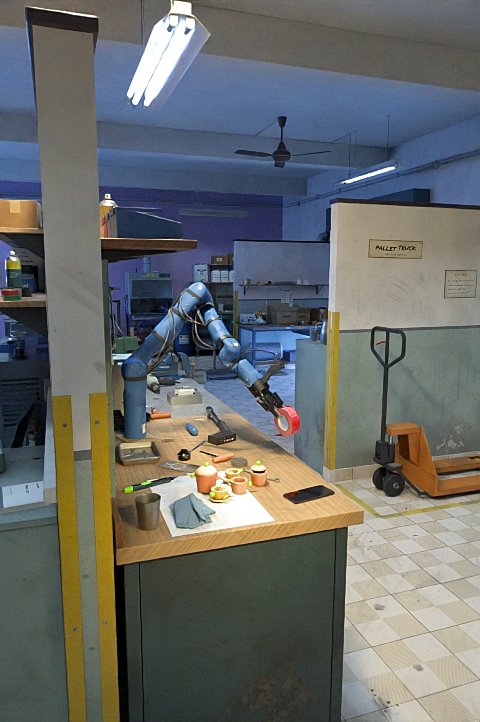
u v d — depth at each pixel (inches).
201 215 384.02
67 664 52.55
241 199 428.61
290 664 64.33
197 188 371.40
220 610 60.10
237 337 344.53
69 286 47.41
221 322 87.68
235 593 60.39
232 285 436.63
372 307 159.80
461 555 121.82
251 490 68.99
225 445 86.99
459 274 168.04
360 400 163.35
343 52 154.57
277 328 320.98
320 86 200.93
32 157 326.21
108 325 51.32
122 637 77.85
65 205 46.31
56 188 45.87
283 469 76.41
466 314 171.47
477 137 238.05
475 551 123.60
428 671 86.25
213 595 59.52
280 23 147.42
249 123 250.81
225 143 269.07
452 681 84.15
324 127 257.29
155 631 57.87
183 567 57.81
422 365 168.88
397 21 148.99
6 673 53.58
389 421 168.00
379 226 156.47
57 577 53.80
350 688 82.67
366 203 153.54
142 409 87.90
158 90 123.60
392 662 88.22
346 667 87.07
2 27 127.09
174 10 88.16
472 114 235.62
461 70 168.04
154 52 103.90
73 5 130.43
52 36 44.06
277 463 78.82
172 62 107.77
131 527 58.86
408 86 166.29
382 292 160.15
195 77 192.07
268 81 195.86
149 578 56.72
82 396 49.22
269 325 329.03
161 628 58.05
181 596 58.26
